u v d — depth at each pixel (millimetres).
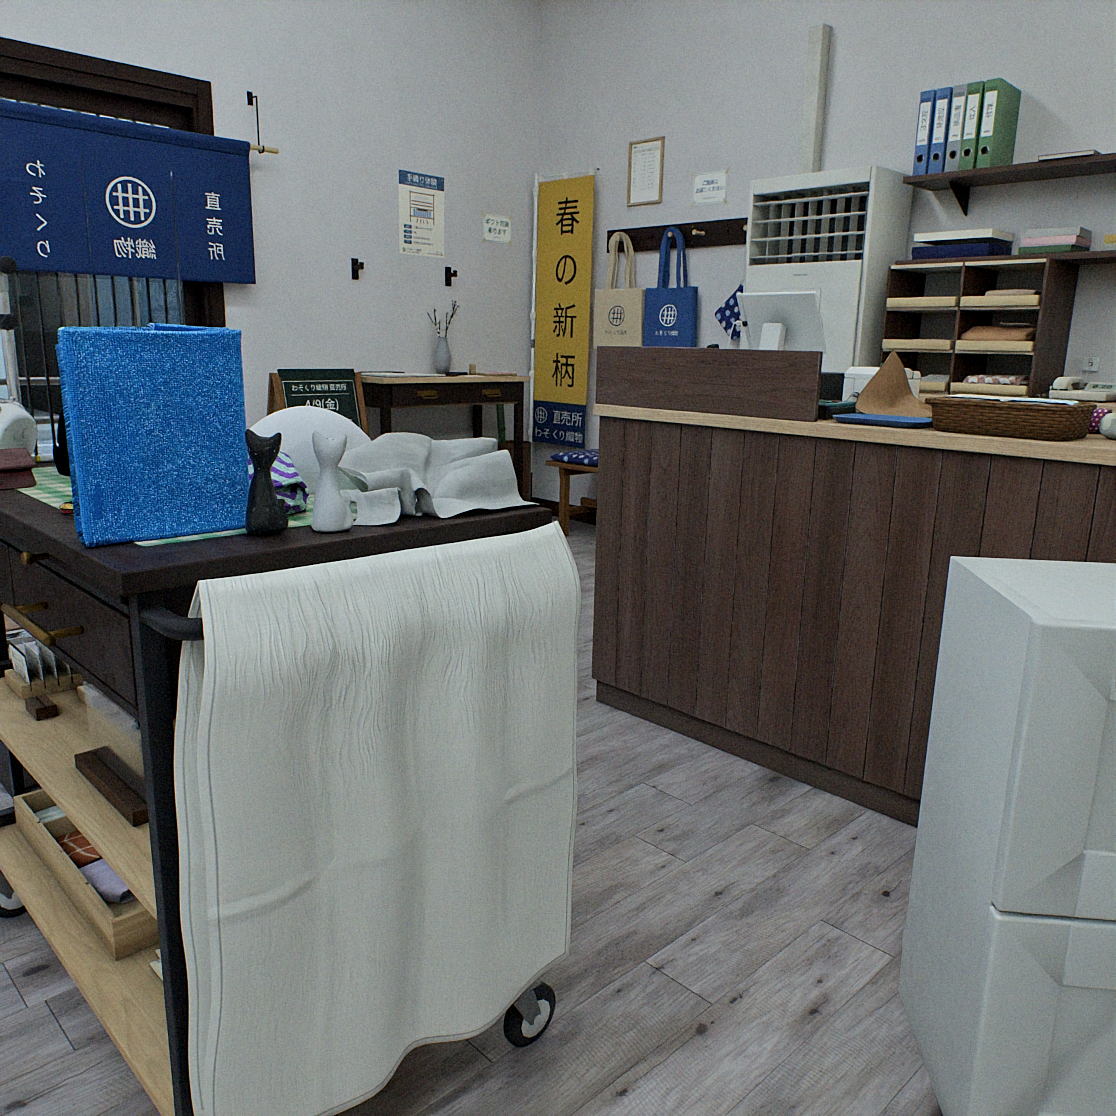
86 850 1544
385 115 4717
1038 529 1803
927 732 2031
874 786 2172
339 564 941
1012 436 1837
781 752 2349
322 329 4687
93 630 992
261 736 863
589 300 5194
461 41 4949
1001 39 3582
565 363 5403
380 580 963
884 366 2307
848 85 4046
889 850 2012
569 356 5372
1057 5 3430
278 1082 965
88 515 937
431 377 4654
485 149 5182
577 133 5212
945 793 1372
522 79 5273
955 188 3655
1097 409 1960
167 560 900
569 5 5118
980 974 1194
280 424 1274
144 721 917
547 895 1228
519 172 5377
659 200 4850
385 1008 1032
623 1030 1467
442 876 1072
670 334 4852
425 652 999
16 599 1212
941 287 3884
